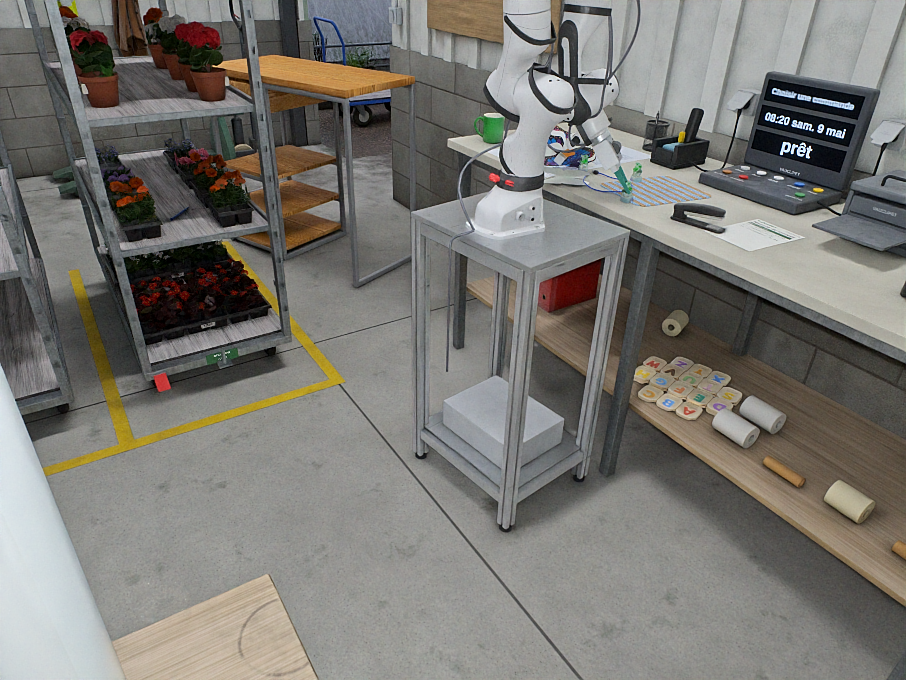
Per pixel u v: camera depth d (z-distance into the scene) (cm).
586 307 265.2
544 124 158.5
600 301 187.0
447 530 201.6
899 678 149.6
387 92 652.8
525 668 163.6
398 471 223.6
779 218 181.4
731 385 219.9
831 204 191.7
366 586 183.4
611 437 215.3
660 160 222.3
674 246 168.7
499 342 230.0
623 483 221.1
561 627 173.7
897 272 152.2
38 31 281.4
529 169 167.2
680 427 199.9
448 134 378.6
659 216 180.6
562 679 161.4
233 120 500.3
